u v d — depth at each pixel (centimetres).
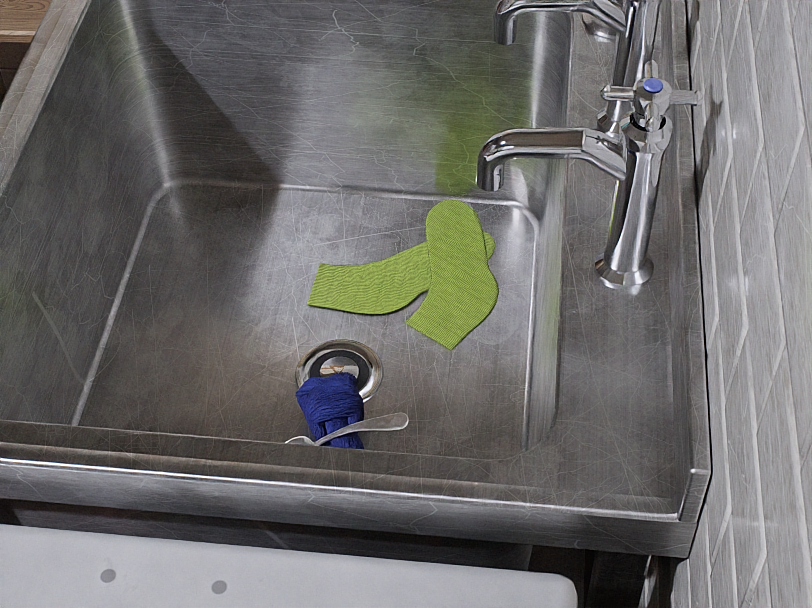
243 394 129.7
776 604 60.9
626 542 89.2
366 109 140.3
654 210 96.1
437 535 91.3
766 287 69.3
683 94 88.0
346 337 134.5
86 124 127.8
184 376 131.3
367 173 147.0
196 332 135.2
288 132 143.9
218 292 139.0
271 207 147.6
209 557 89.7
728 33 89.2
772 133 70.7
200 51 137.1
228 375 131.3
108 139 134.2
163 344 134.2
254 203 148.1
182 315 136.9
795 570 57.5
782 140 67.9
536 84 134.6
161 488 90.6
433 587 87.8
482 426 126.5
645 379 94.5
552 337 103.9
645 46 105.6
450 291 138.1
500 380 130.3
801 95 63.7
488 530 90.0
